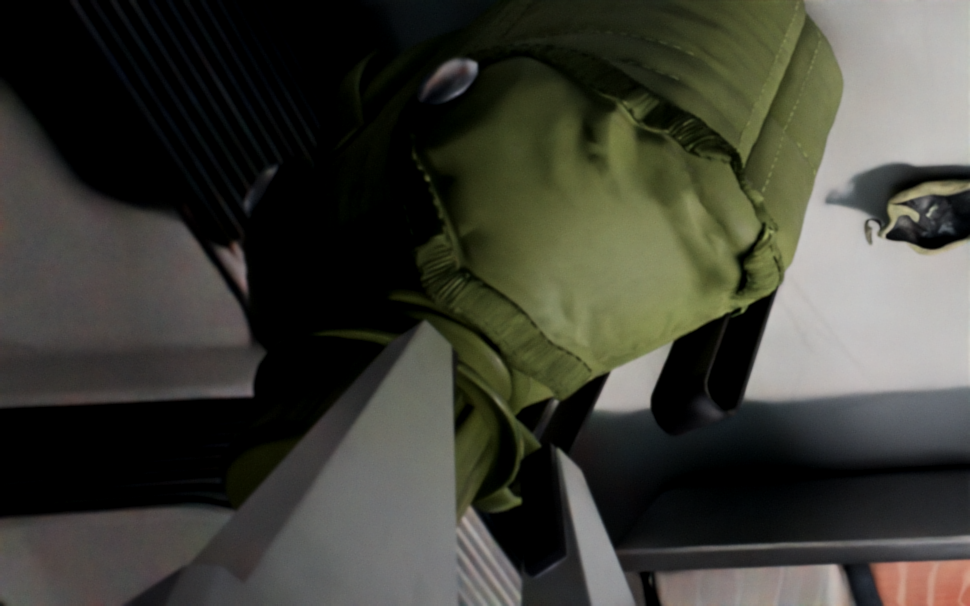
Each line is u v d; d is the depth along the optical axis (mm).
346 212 250
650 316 246
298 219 251
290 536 95
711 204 237
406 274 243
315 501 103
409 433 136
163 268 385
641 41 267
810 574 475
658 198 237
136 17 332
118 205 370
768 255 243
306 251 251
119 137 353
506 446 233
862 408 477
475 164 232
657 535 483
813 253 431
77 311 405
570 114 236
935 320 442
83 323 408
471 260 232
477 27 317
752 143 268
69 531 436
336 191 255
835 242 426
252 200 263
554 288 235
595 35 268
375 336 215
